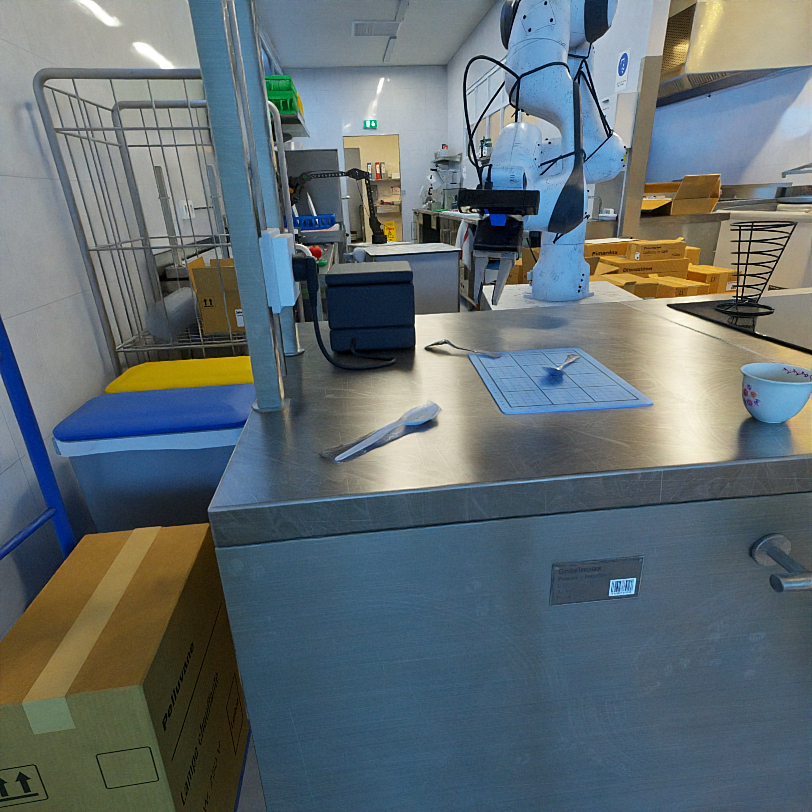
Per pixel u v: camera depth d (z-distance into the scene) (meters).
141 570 0.886
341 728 0.549
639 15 3.210
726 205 5.190
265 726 0.536
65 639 0.754
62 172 1.437
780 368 0.561
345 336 0.839
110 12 1.964
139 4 2.270
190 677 0.857
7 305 1.227
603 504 0.478
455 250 2.528
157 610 0.799
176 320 2.063
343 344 0.844
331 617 0.494
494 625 0.519
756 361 0.729
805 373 0.543
